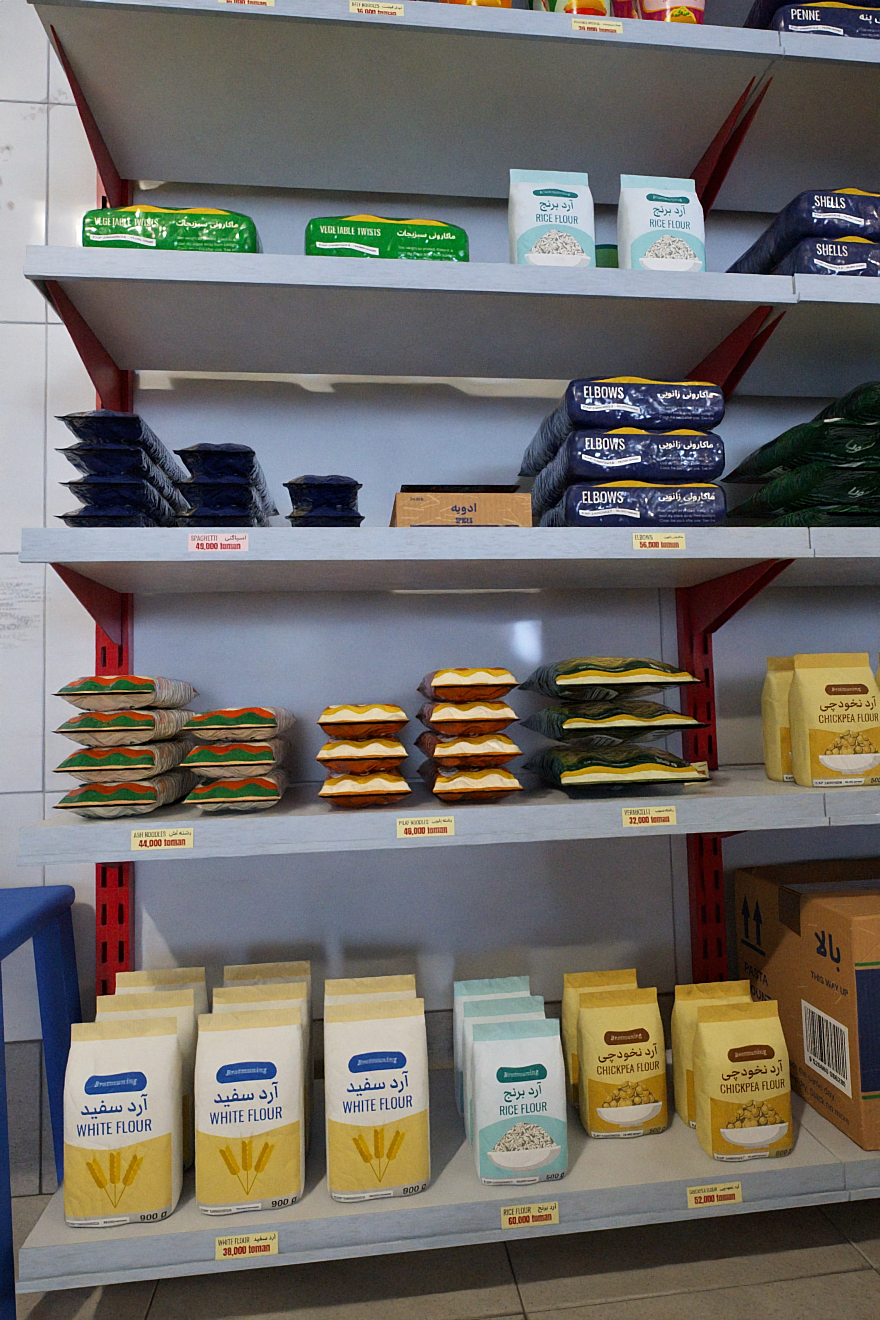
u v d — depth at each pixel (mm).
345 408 1147
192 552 784
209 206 1142
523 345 1040
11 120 1116
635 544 846
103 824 765
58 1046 996
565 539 839
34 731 1066
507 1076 815
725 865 1170
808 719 910
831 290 896
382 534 816
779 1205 813
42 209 1113
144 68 910
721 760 1180
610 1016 911
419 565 911
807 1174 826
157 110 975
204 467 833
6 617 1072
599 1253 896
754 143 1063
